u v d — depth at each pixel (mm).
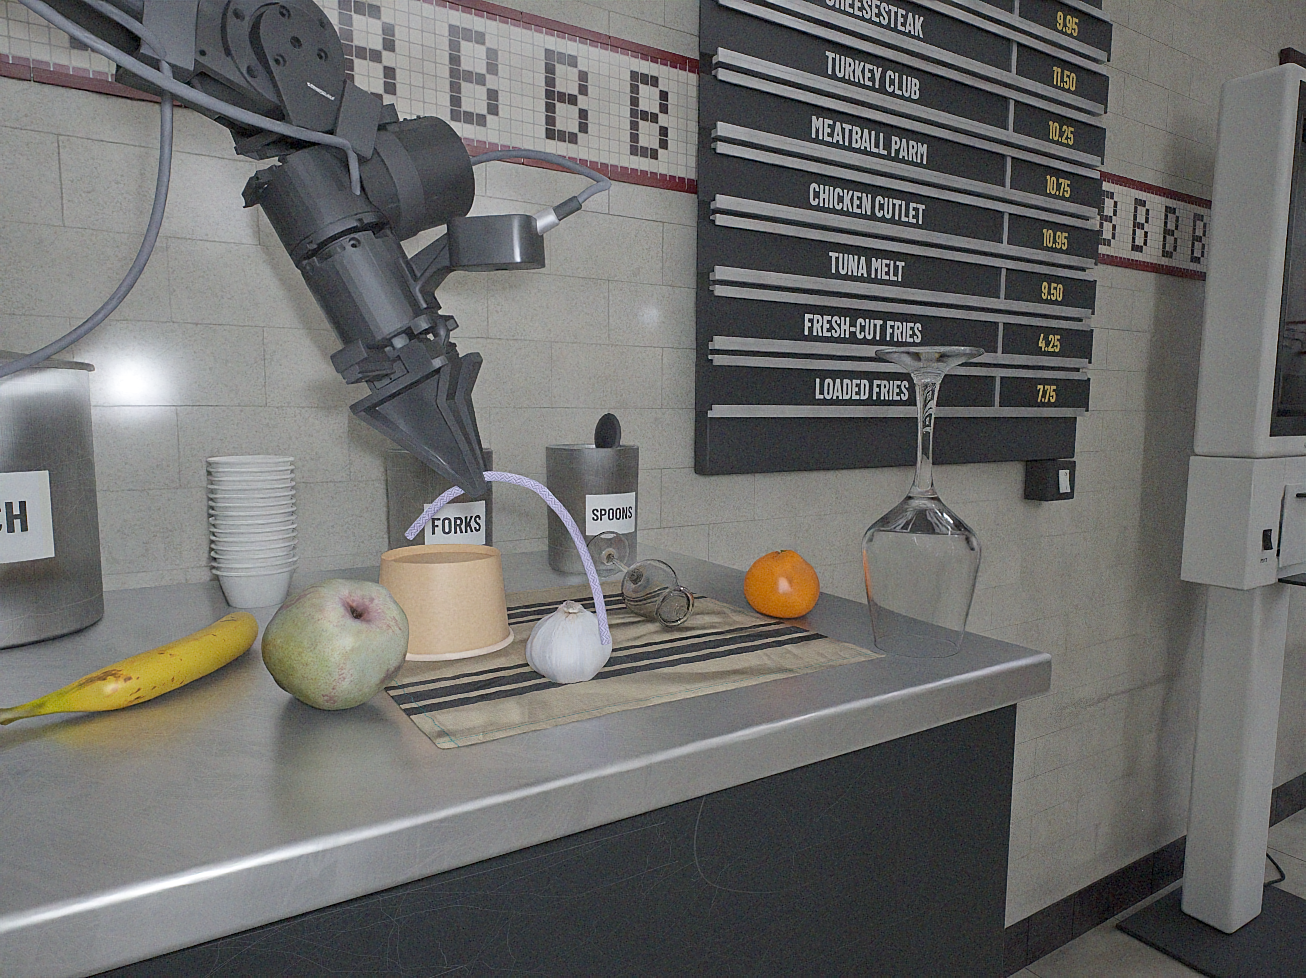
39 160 706
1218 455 1560
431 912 374
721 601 725
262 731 430
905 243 1208
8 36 685
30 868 303
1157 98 1581
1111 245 1541
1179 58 1608
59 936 281
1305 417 1573
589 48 957
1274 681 1686
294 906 321
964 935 589
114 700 451
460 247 447
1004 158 1297
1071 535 1568
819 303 1115
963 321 1282
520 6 913
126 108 734
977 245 1272
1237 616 1650
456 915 381
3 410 555
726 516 1130
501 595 584
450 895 378
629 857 429
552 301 966
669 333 1054
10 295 704
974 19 1222
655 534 1072
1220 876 1701
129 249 745
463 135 890
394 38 844
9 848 316
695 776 420
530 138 929
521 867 396
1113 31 1488
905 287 1208
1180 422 1739
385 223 471
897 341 1210
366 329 453
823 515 1225
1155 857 1847
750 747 437
